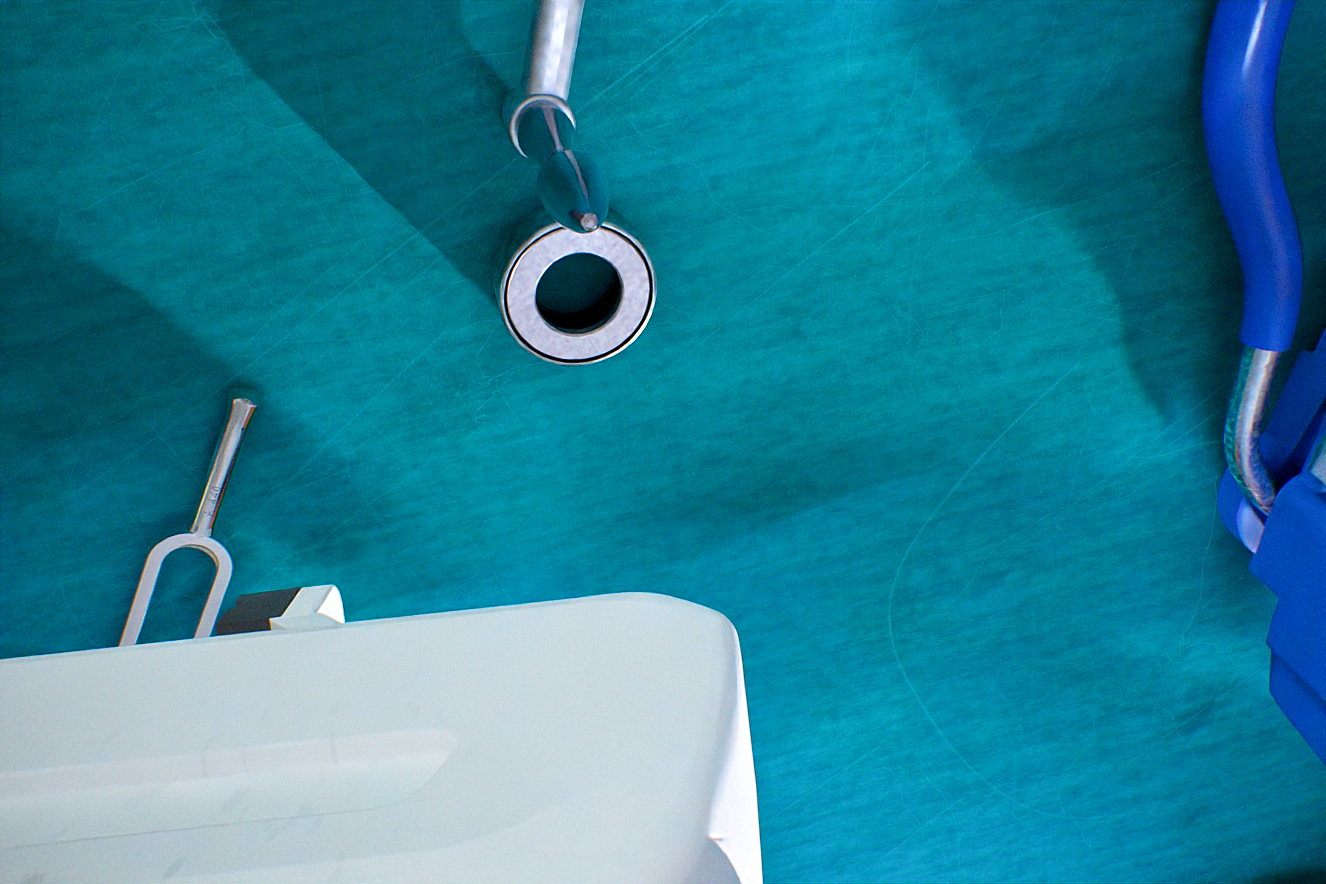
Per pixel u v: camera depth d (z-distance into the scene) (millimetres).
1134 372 321
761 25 264
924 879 389
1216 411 332
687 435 304
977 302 303
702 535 317
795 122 275
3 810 134
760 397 303
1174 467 337
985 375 313
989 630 350
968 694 359
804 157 279
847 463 316
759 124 273
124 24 241
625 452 303
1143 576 352
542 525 307
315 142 257
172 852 115
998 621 349
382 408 286
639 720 131
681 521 314
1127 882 408
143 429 277
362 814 119
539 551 310
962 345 308
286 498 291
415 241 270
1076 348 315
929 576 337
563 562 313
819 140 278
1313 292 321
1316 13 287
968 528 333
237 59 247
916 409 313
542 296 281
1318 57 292
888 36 270
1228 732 386
